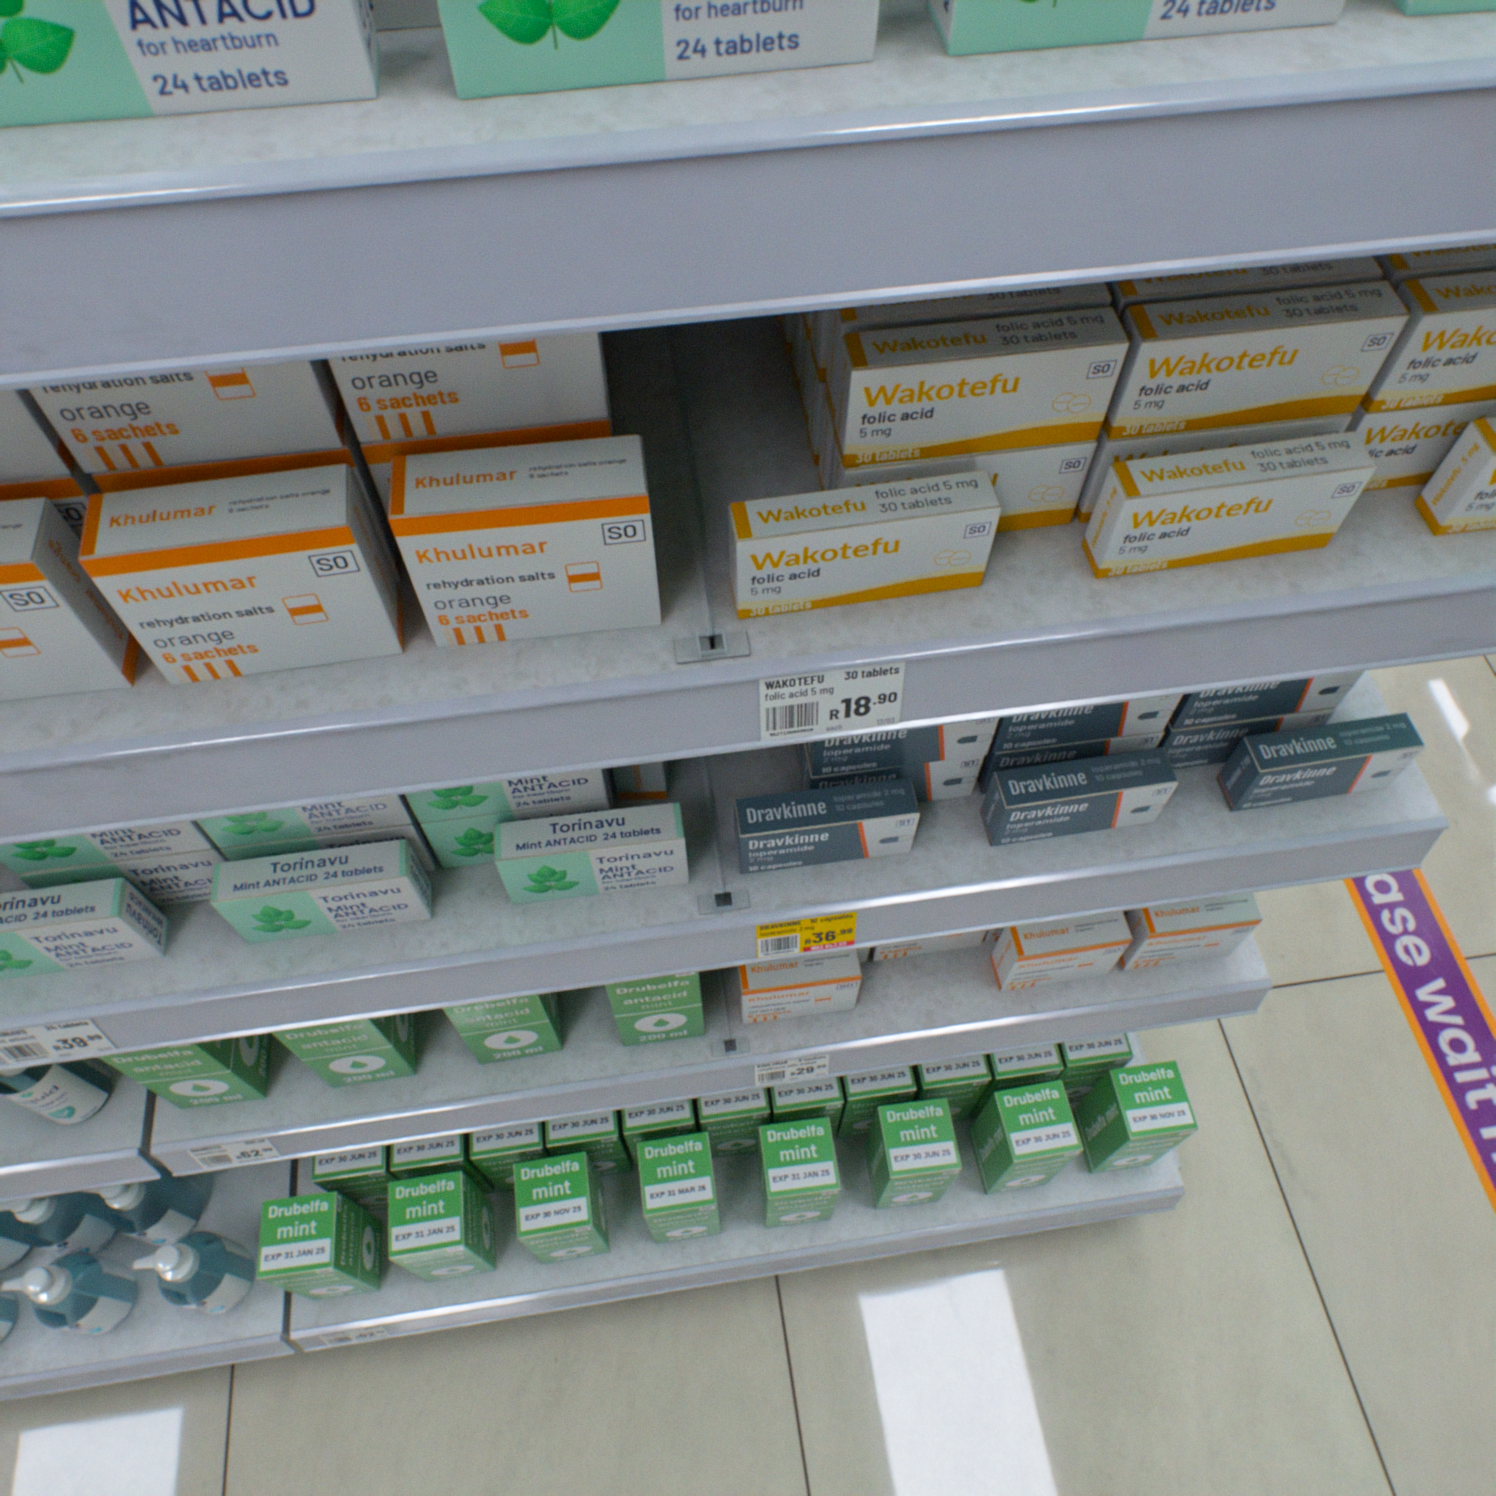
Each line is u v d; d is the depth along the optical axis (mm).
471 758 478
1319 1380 1262
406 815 638
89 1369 1098
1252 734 707
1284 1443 1231
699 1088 939
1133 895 720
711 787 677
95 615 436
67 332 287
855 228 297
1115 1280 1313
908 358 420
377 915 664
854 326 432
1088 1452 1227
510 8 270
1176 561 489
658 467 524
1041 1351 1276
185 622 432
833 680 474
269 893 625
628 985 811
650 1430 1237
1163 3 292
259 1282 1138
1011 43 295
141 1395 1254
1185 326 429
